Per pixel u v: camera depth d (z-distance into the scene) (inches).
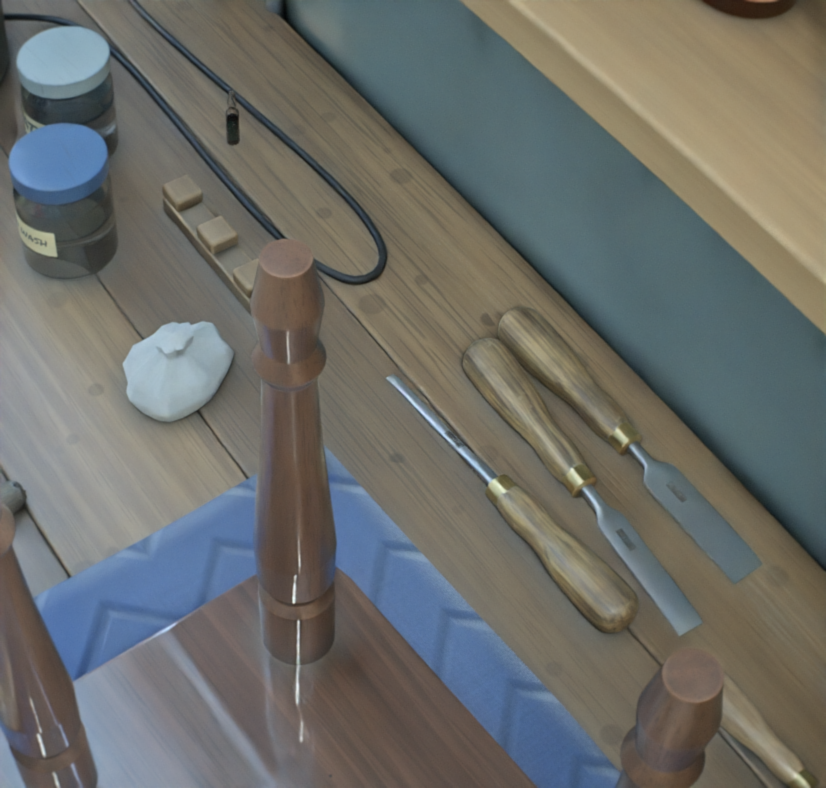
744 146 23.48
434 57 46.10
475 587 39.09
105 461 40.96
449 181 48.60
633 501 40.82
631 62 24.56
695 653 22.61
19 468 40.71
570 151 42.31
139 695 35.05
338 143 48.55
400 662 35.83
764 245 22.72
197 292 44.64
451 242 46.15
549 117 42.44
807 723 36.98
